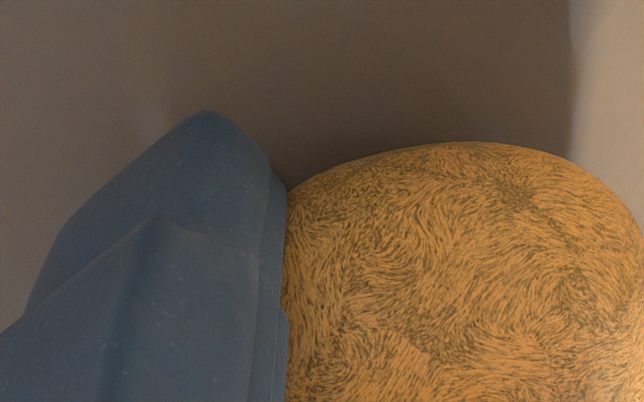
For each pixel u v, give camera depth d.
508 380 0.076
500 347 0.075
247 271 0.067
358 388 0.076
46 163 0.105
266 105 0.102
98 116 0.102
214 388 0.055
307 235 0.081
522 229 0.079
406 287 0.076
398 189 0.081
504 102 0.103
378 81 0.101
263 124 0.103
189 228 0.068
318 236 0.080
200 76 0.100
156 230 0.061
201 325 0.058
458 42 0.099
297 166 0.106
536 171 0.084
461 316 0.075
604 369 0.079
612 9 0.098
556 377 0.077
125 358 0.051
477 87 0.102
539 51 0.100
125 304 0.054
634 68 0.101
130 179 0.085
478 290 0.076
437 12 0.097
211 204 0.071
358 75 0.101
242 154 0.079
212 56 0.099
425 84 0.102
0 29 0.097
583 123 0.104
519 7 0.097
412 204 0.080
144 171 0.084
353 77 0.101
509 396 0.076
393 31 0.098
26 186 0.106
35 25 0.097
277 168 0.106
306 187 0.087
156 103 0.102
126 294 0.055
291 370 0.077
